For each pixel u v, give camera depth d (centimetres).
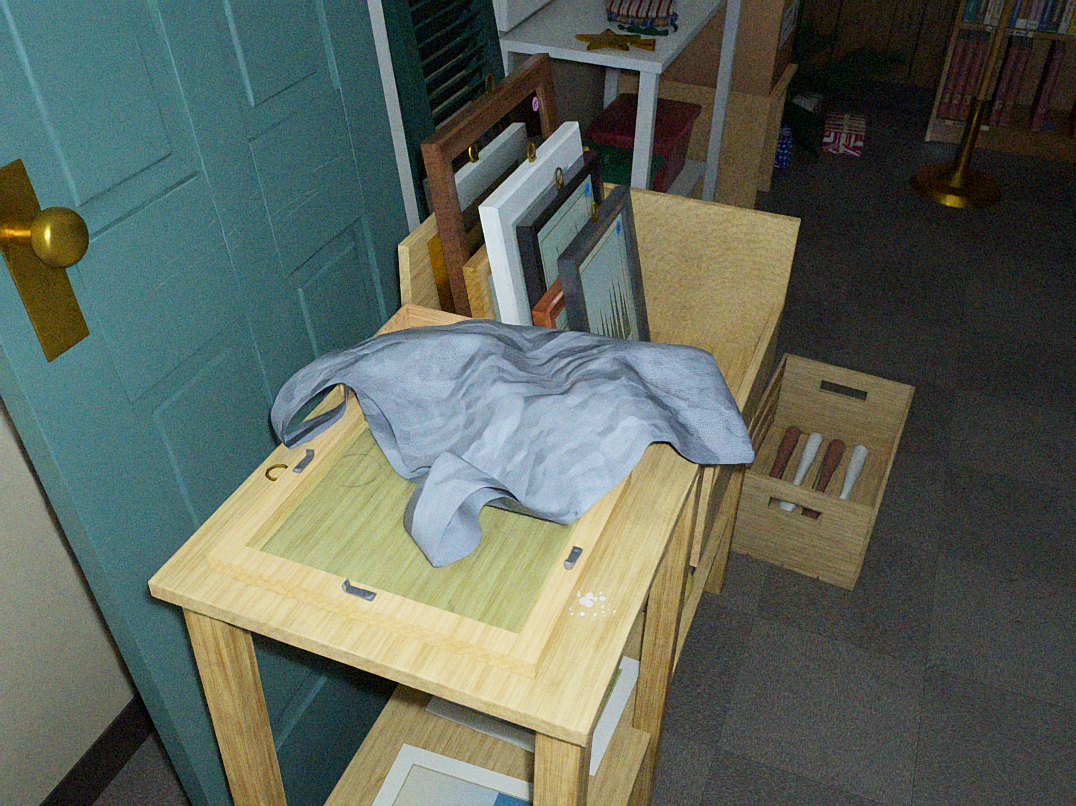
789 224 150.9
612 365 103.4
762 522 194.9
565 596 86.6
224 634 94.4
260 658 134.8
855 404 221.7
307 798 149.4
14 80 90.0
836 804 157.9
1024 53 352.4
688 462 104.8
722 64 284.9
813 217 323.7
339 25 132.5
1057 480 222.2
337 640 84.9
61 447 98.6
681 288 163.6
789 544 194.9
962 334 269.6
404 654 83.9
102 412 103.0
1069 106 380.5
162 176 108.1
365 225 145.5
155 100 105.0
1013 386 250.7
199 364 117.3
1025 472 224.1
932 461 226.4
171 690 118.2
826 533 189.6
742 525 197.4
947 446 230.9
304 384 104.5
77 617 141.7
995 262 302.5
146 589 112.2
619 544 94.9
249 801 110.6
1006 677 178.6
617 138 269.2
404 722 144.7
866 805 157.9
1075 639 186.0
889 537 206.4
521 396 100.9
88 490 102.5
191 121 109.5
